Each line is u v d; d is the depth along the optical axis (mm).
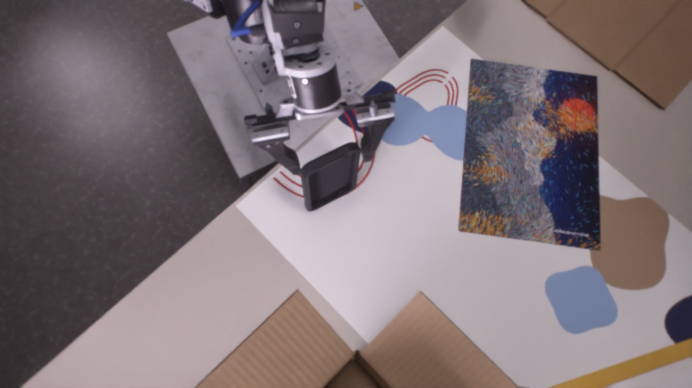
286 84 1201
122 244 1555
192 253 768
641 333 753
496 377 547
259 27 551
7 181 1605
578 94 877
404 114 853
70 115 1683
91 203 1592
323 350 579
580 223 803
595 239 796
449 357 563
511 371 730
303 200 800
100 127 1674
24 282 1510
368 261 773
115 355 719
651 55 899
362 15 1281
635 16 924
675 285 778
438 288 764
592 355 741
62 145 1649
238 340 731
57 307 1490
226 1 603
